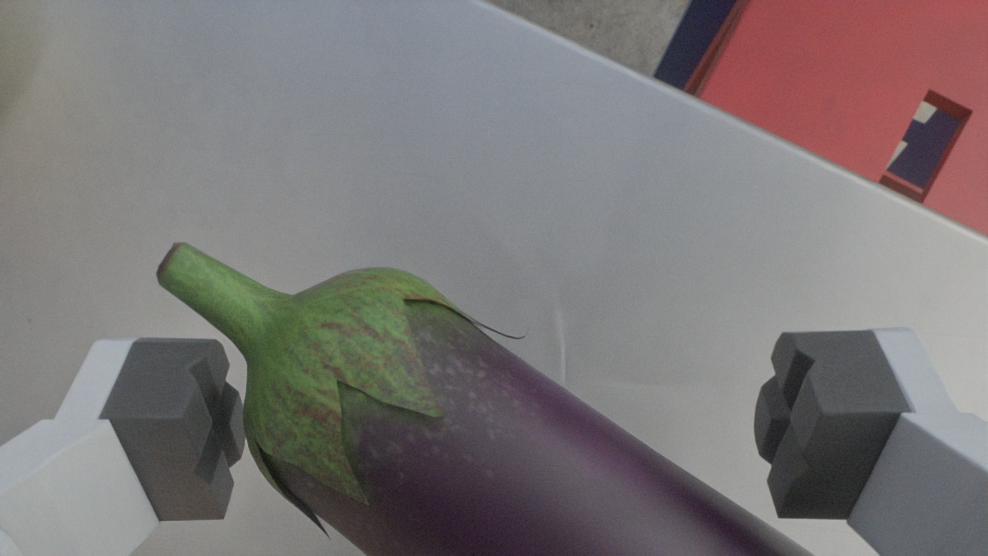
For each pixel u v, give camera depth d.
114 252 0.189
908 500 0.091
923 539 0.091
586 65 0.183
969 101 0.465
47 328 0.191
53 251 0.190
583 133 0.183
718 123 0.182
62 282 0.190
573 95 0.183
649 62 0.909
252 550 0.190
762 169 0.182
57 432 0.090
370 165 0.186
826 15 0.467
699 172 0.182
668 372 0.184
